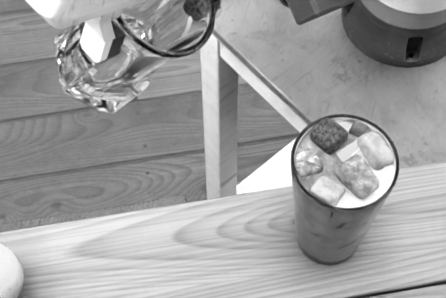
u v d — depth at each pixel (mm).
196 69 1996
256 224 877
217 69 1239
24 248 867
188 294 844
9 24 2057
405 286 847
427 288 846
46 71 1996
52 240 871
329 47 1152
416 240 868
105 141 1911
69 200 1846
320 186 729
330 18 1174
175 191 1855
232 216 881
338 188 728
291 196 891
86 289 847
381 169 742
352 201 729
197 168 1880
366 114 1105
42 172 1877
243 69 1175
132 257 862
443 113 1105
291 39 1159
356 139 756
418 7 1049
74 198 1848
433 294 843
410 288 851
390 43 1114
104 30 473
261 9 1182
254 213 883
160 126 1928
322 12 420
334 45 1154
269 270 855
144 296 843
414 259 859
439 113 1105
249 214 882
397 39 1106
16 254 864
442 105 1111
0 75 1991
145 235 872
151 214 883
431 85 1125
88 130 1924
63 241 870
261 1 1188
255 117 1937
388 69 1136
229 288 847
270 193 893
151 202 971
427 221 878
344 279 850
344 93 1120
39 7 422
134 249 866
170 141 1910
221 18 1175
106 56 494
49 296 844
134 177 1870
